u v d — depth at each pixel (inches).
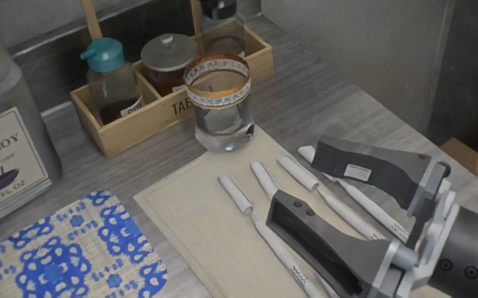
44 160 26.10
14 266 24.64
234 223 25.21
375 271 13.34
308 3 39.72
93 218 26.05
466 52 50.76
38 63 29.26
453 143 54.95
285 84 31.26
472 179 25.94
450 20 50.67
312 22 41.05
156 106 28.26
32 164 25.71
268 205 25.75
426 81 54.68
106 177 27.72
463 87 52.97
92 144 29.31
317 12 40.75
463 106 54.07
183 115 29.65
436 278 14.49
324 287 22.81
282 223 15.43
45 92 30.46
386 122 28.75
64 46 29.54
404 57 50.23
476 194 25.36
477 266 13.96
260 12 35.75
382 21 45.55
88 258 24.62
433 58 53.02
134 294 23.28
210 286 23.21
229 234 24.84
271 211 15.11
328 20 41.89
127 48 31.78
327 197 25.30
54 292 23.63
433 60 53.22
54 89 30.66
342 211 24.75
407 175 16.69
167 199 26.40
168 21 32.29
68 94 31.34
